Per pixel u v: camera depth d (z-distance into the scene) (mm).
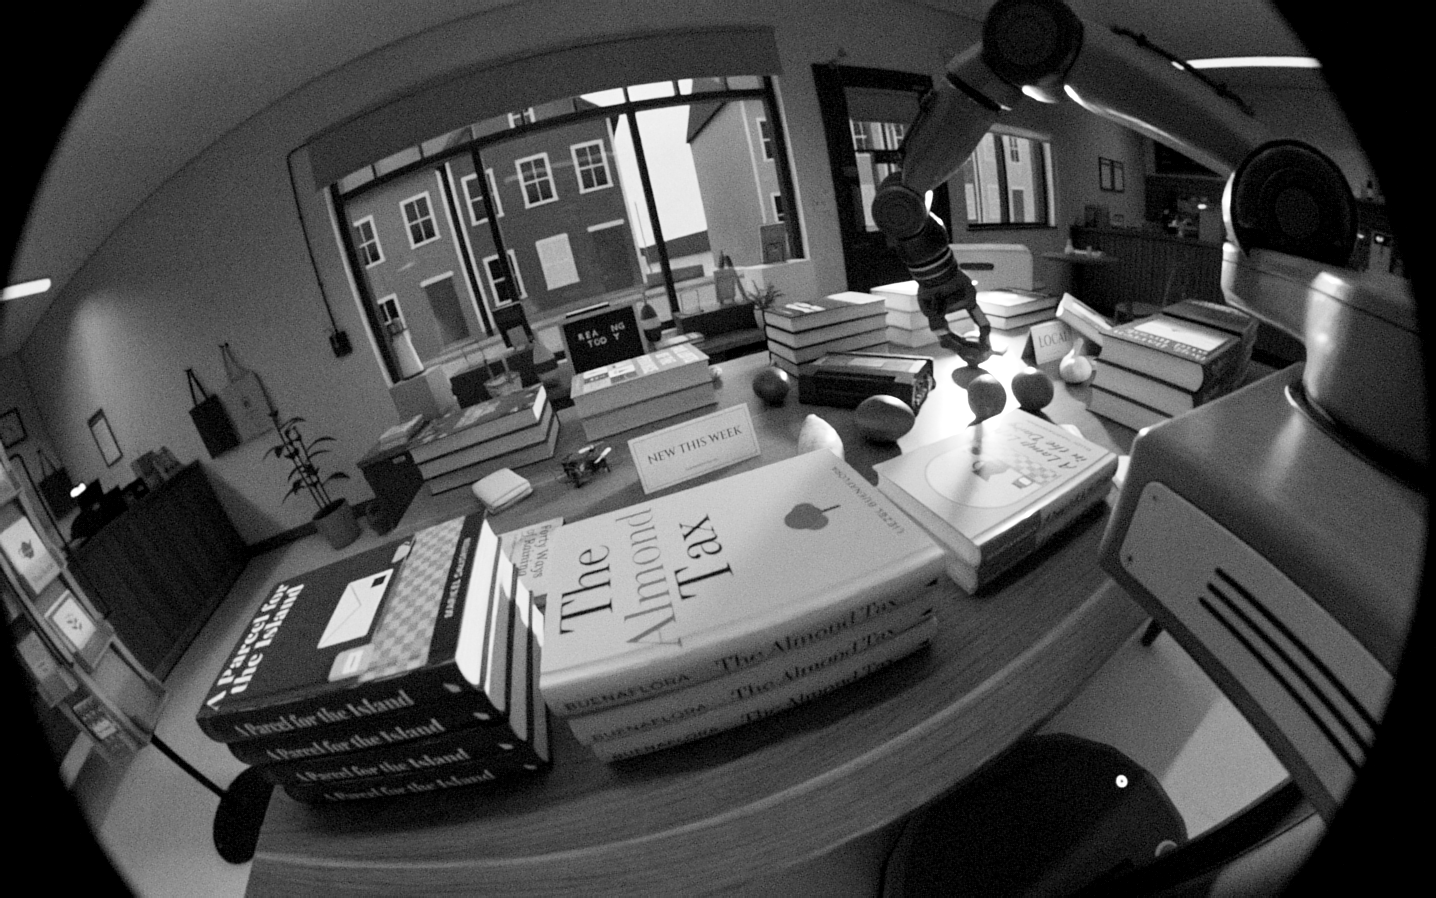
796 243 2698
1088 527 306
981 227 3001
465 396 2047
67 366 1020
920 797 176
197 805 564
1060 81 193
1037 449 344
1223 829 128
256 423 1948
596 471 614
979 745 191
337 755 180
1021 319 855
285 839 154
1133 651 746
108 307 1135
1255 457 87
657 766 228
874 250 2778
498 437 653
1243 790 310
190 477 1737
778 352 839
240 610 1646
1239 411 112
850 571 228
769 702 235
